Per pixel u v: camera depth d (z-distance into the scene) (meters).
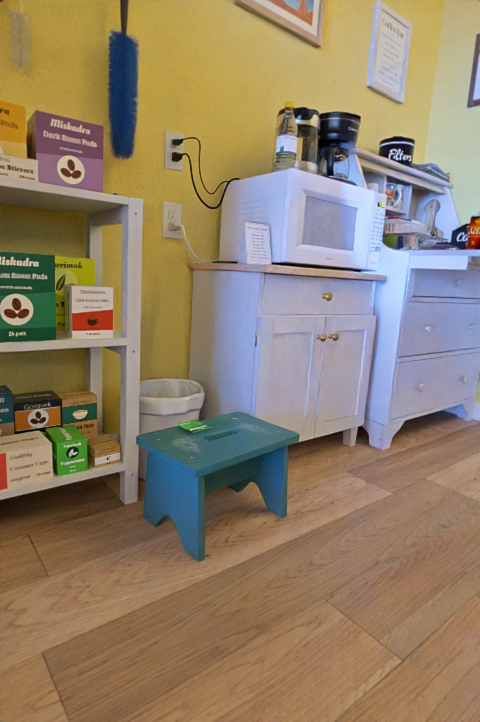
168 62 1.349
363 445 1.727
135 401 1.143
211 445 1.038
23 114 1.011
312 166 1.418
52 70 1.159
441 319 1.779
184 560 0.969
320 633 0.789
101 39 1.218
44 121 1.044
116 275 1.377
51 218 1.228
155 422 1.274
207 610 0.828
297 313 1.376
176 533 1.069
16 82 1.114
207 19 1.400
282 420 1.410
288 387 1.398
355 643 0.771
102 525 1.082
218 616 0.815
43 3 1.117
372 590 0.908
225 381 1.420
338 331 1.501
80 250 1.294
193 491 0.956
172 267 1.493
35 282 0.954
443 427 2.009
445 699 0.672
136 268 1.076
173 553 0.991
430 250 1.505
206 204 1.394
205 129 1.471
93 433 1.298
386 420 1.669
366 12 1.828
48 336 0.993
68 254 1.275
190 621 0.799
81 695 0.645
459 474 1.507
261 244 1.310
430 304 1.703
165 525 1.100
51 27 1.138
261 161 1.639
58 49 1.158
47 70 1.152
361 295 1.560
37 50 1.129
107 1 1.209
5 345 0.926
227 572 0.938
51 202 1.065
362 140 1.960
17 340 0.953
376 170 1.796
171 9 1.323
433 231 2.175
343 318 1.492
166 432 1.104
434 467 1.554
